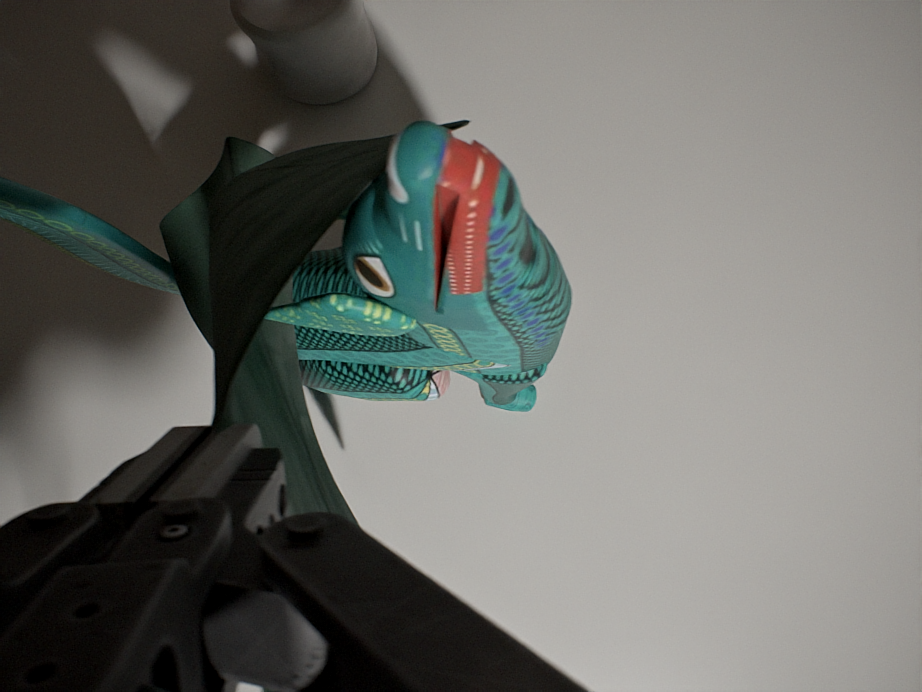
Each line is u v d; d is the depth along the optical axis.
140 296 0.447
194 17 0.473
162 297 0.447
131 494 0.112
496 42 0.463
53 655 0.065
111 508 0.109
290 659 0.093
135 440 0.434
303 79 0.434
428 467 0.425
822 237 0.436
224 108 0.463
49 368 0.443
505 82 0.458
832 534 0.411
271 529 0.097
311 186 0.195
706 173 0.444
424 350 0.261
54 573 0.093
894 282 0.430
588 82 0.456
